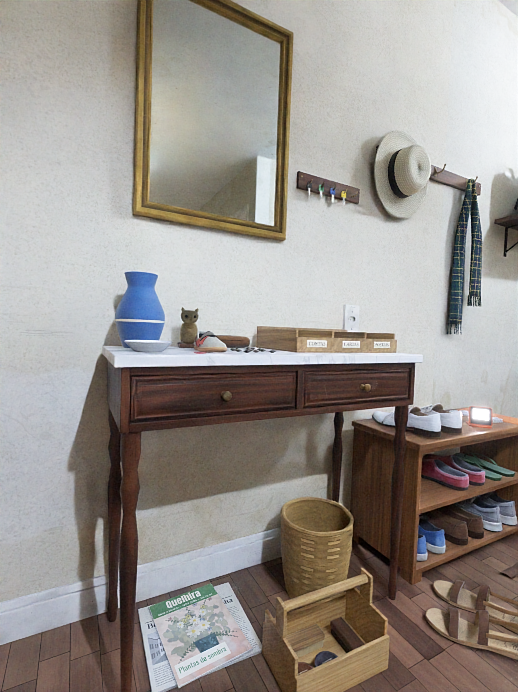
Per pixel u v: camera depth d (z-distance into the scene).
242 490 1.256
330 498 1.449
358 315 1.454
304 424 1.369
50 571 0.986
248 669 0.885
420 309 1.647
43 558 0.976
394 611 1.088
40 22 0.911
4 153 0.890
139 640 0.957
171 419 0.763
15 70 0.892
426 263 1.650
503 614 1.067
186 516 1.164
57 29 0.929
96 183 0.990
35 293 0.936
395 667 0.904
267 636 0.905
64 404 0.981
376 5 1.430
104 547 1.049
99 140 0.988
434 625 1.019
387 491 1.296
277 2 1.223
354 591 1.006
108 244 1.012
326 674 0.813
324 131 1.342
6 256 0.903
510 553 1.404
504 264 1.949
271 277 1.267
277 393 0.874
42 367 0.952
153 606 1.059
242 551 1.252
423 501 1.259
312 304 1.357
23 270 0.921
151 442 1.098
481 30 1.751
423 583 1.216
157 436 1.106
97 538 1.039
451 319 1.703
